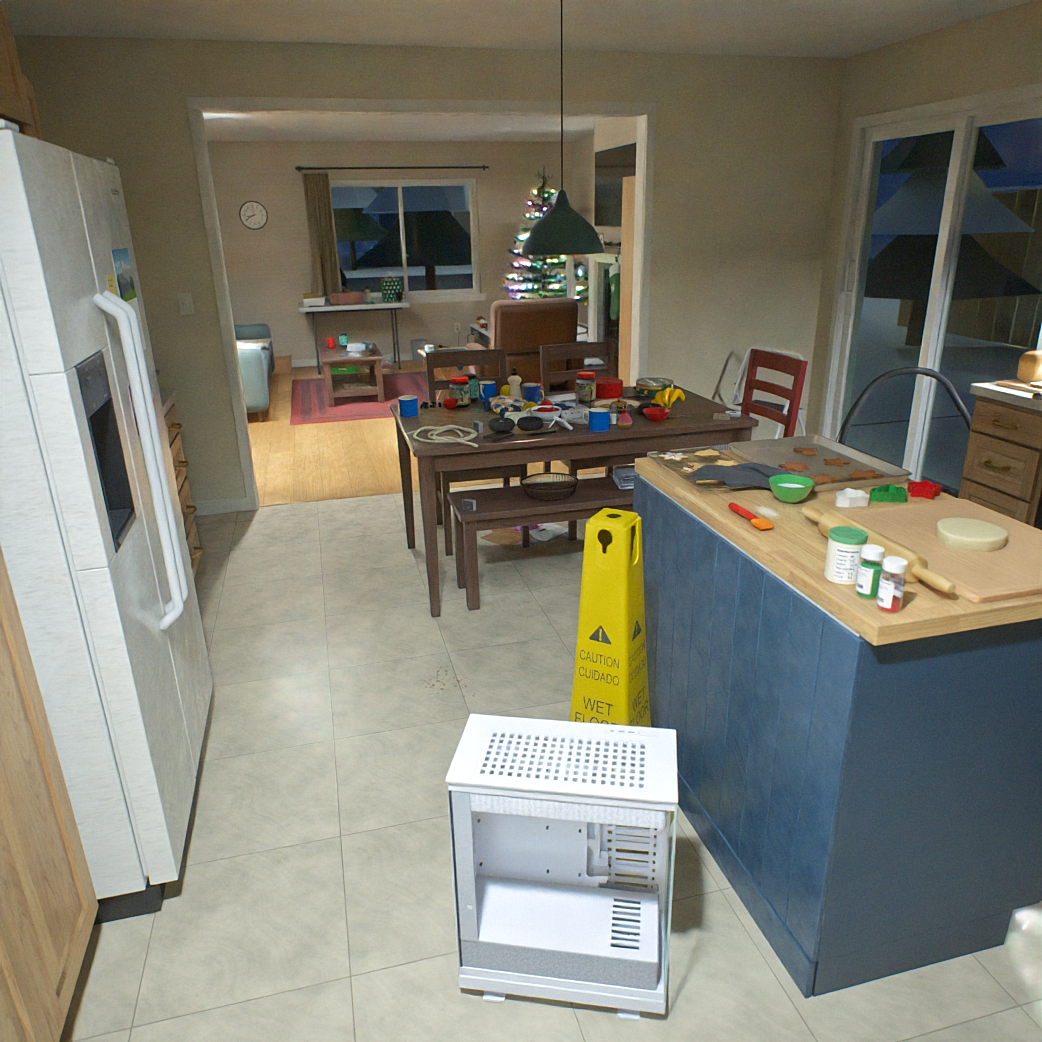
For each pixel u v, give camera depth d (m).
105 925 1.949
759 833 1.853
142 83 3.933
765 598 1.712
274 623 3.409
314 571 3.912
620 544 1.860
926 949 1.775
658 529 2.231
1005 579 1.514
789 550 1.701
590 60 4.411
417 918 1.949
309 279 9.276
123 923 1.953
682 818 2.253
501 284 9.849
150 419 1.968
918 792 1.592
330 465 5.625
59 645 1.679
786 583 1.647
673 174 4.737
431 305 9.722
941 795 1.612
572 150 9.509
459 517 3.317
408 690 2.899
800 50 4.511
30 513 1.576
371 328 9.636
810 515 1.810
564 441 3.274
